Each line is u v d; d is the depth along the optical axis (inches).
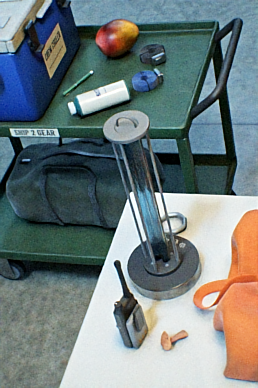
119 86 89.43
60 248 108.68
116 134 52.55
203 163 116.03
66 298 112.53
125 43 96.20
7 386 103.00
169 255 63.16
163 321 60.51
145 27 101.79
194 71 93.05
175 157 117.55
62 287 114.31
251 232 60.59
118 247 67.57
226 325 54.38
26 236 111.97
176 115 87.22
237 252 62.63
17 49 85.61
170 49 97.82
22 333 109.30
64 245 108.97
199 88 89.03
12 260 114.08
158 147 134.29
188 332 59.23
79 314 109.77
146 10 171.18
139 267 63.46
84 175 104.52
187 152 85.80
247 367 53.83
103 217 105.82
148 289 61.55
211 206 69.02
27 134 90.14
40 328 109.31
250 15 160.66
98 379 57.70
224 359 56.75
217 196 69.82
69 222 109.20
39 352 106.16
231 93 141.70
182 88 90.91
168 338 57.62
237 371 54.38
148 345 59.09
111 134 52.67
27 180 106.57
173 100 89.49
